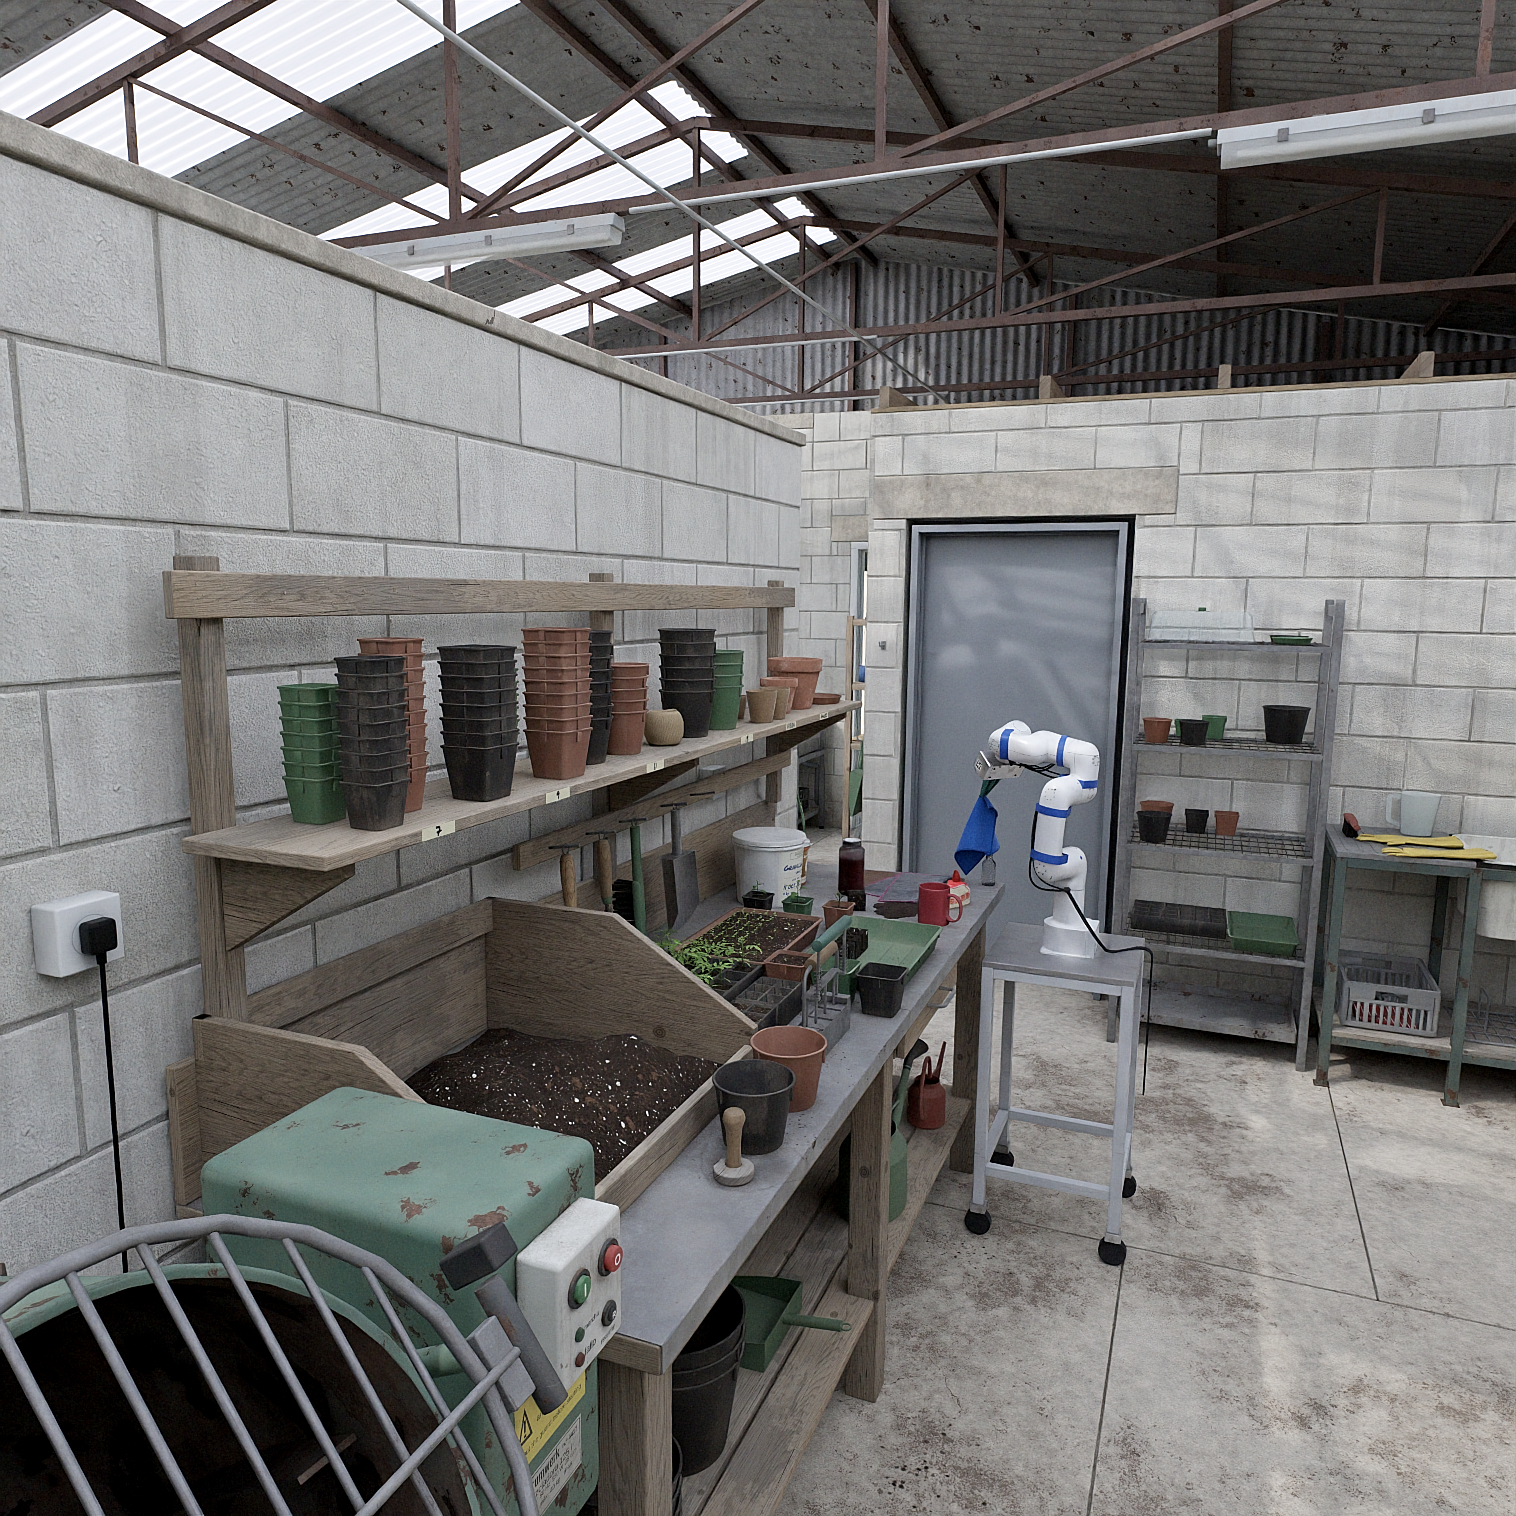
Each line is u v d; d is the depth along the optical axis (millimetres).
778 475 3425
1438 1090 3896
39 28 4003
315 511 1683
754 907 2830
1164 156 4584
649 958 1968
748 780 3122
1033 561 4678
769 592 3177
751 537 3258
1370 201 4806
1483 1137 3557
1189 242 5851
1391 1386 2426
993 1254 2899
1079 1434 2278
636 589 2446
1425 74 3625
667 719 2289
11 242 1241
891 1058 2293
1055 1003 4696
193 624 1420
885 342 7689
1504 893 3671
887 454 4757
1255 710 4346
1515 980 4135
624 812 2461
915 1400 2370
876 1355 2342
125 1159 1452
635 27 4449
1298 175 4414
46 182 1273
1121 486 4417
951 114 4788
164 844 1475
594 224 3513
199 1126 1517
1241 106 4152
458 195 3730
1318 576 4202
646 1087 1751
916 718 4930
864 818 5022
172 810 1483
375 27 4327
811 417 7833
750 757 3362
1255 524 4260
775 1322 2249
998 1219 3062
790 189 3251
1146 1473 2178
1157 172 4974
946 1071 4013
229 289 1513
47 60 4171
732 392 8150
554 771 1877
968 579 4791
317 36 4324
